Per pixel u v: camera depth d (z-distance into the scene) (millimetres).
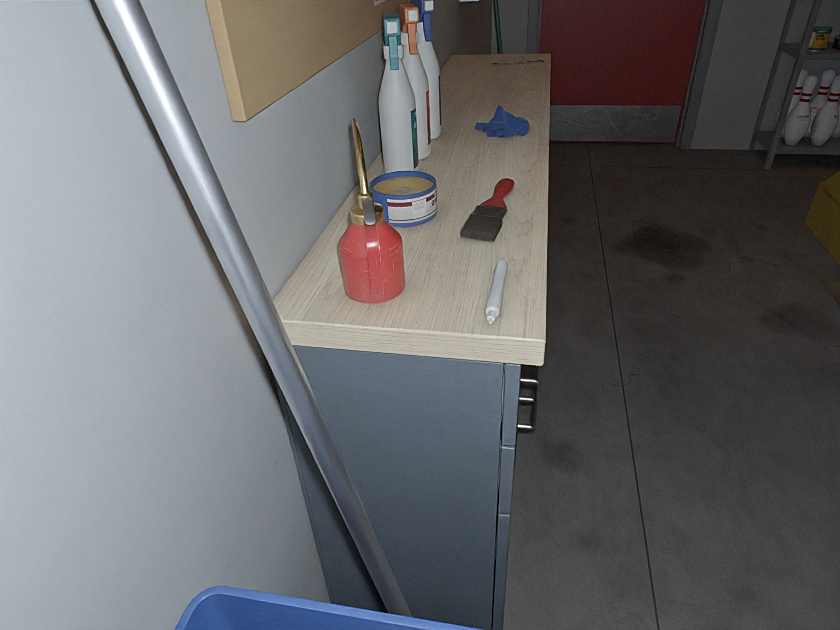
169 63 499
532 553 1391
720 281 2354
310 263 794
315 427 537
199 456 590
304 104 791
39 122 373
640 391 1840
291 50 697
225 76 577
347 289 707
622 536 1417
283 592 837
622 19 3388
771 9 3163
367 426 759
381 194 854
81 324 420
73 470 422
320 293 728
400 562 929
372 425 756
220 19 547
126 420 476
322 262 795
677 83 3525
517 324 652
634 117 3682
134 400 484
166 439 532
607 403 1802
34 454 387
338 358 699
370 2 996
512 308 679
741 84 3397
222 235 430
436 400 708
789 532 1404
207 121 562
